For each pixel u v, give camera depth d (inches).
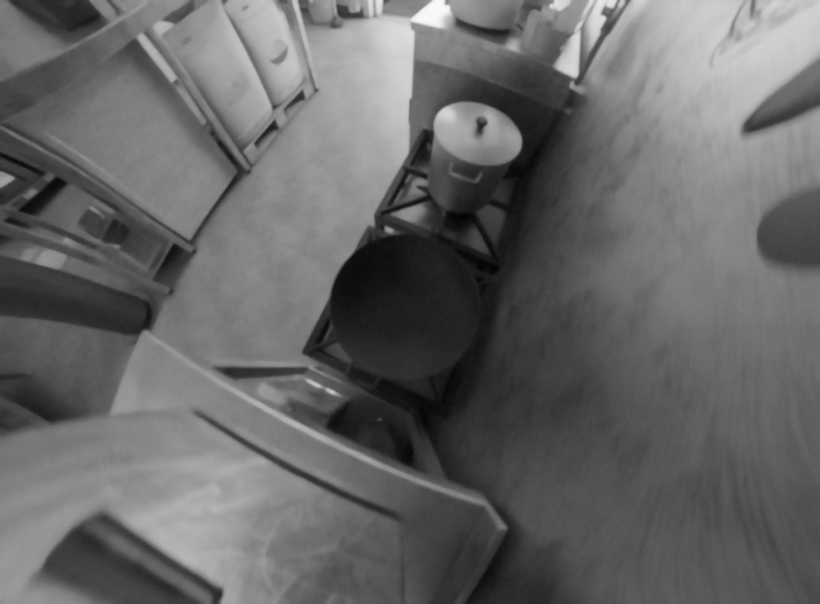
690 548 3.79
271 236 54.08
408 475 12.32
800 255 3.11
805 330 3.63
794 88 4.08
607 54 18.82
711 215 6.13
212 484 7.83
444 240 33.88
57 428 5.63
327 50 72.01
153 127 33.37
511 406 16.68
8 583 3.39
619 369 8.90
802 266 3.07
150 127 32.88
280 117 59.20
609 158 15.13
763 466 3.47
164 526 4.92
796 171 4.54
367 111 64.11
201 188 49.11
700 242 6.48
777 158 4.88
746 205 5.09
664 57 10.29
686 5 10.19
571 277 15.75
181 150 40.67
